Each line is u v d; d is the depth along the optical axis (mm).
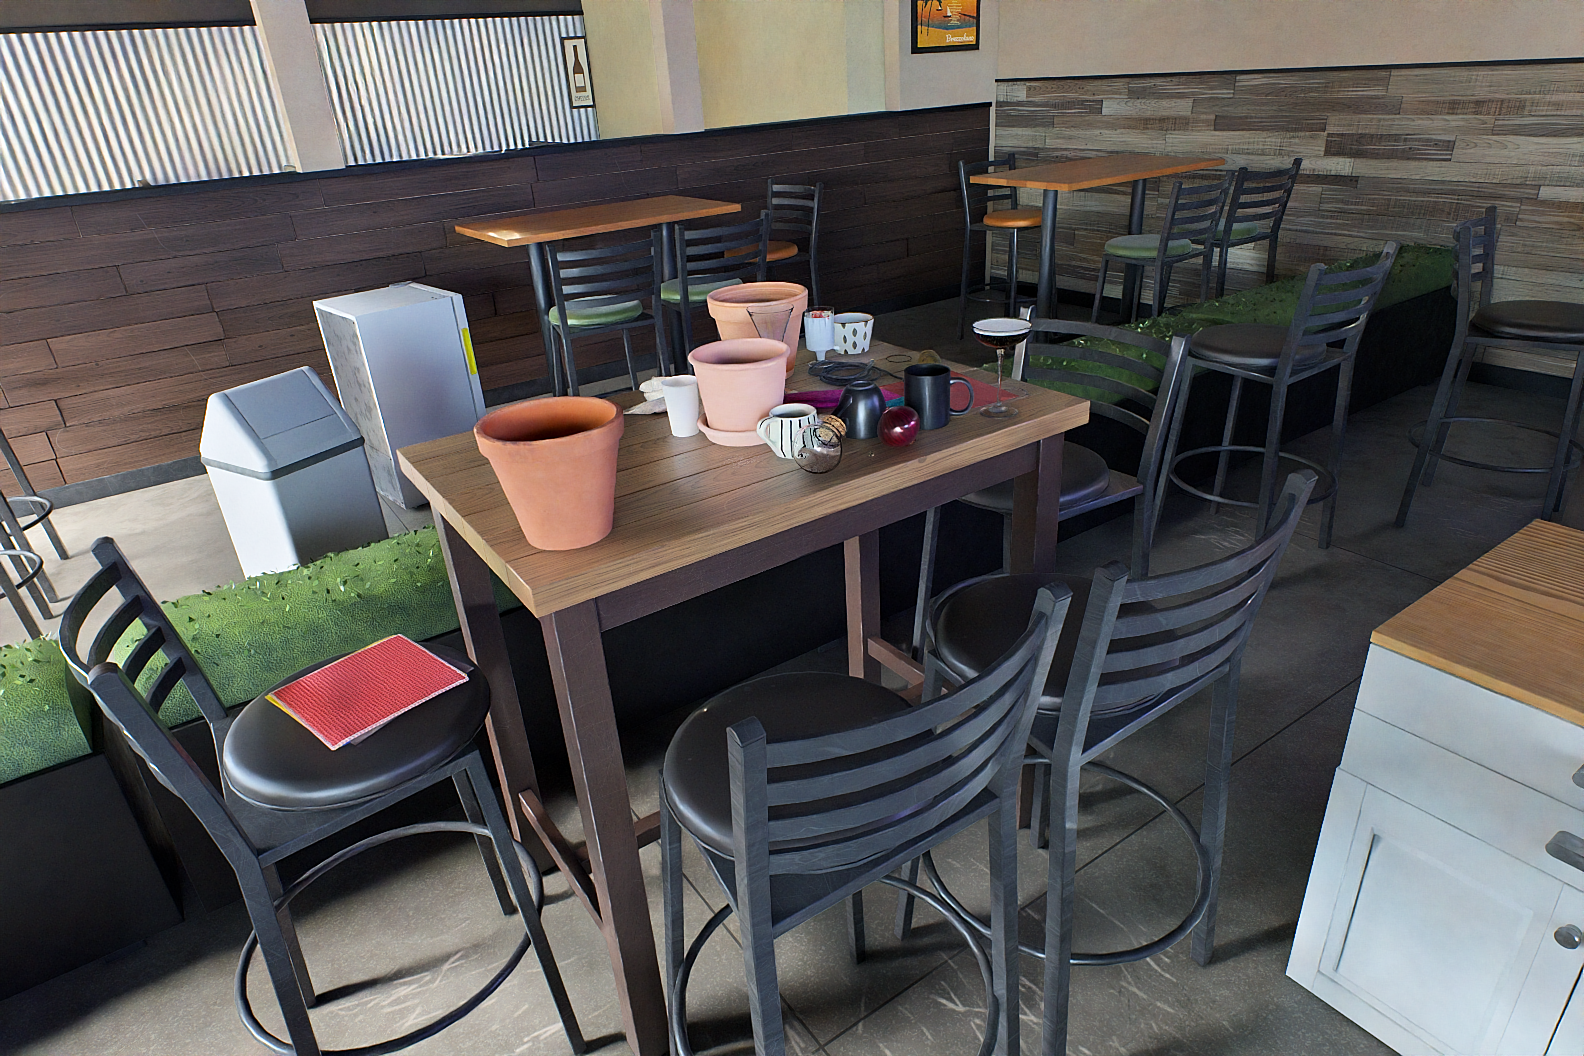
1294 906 1995
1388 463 3979
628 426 1820
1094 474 2182
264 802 1387
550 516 1317
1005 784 1317
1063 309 6639
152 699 1449
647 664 2577
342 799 1379
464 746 1493
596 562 1315
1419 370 4662
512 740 2033
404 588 2173
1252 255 5560
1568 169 4248
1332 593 3091
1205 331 3182
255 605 2085
